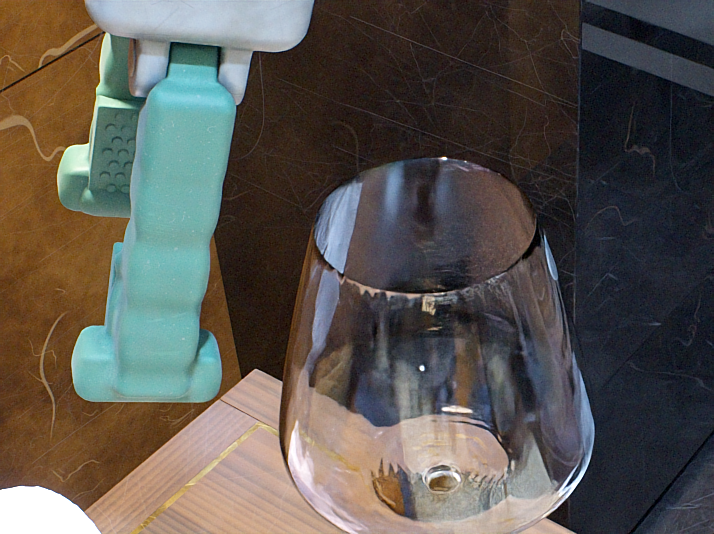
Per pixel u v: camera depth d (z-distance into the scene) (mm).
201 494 630
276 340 1454
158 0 295
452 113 1121
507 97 1078
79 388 356
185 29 302
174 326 346
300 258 1347
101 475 1403
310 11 312
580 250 1142
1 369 1232
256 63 1217
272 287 1402
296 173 1275
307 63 1181
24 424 1282
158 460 644
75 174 405
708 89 1239
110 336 356
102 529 613
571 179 1092
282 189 1300
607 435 1352
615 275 1222
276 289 1400
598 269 1187
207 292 1437
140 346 346
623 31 1059
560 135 1071
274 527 618
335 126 1208
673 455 1545
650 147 1181
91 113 1208
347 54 1148
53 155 1190
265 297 1419
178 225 327
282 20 308
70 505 545
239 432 658
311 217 1301
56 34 1142
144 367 351
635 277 1262
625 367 1324
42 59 1140
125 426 1406
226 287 1448
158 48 306
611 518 1452
